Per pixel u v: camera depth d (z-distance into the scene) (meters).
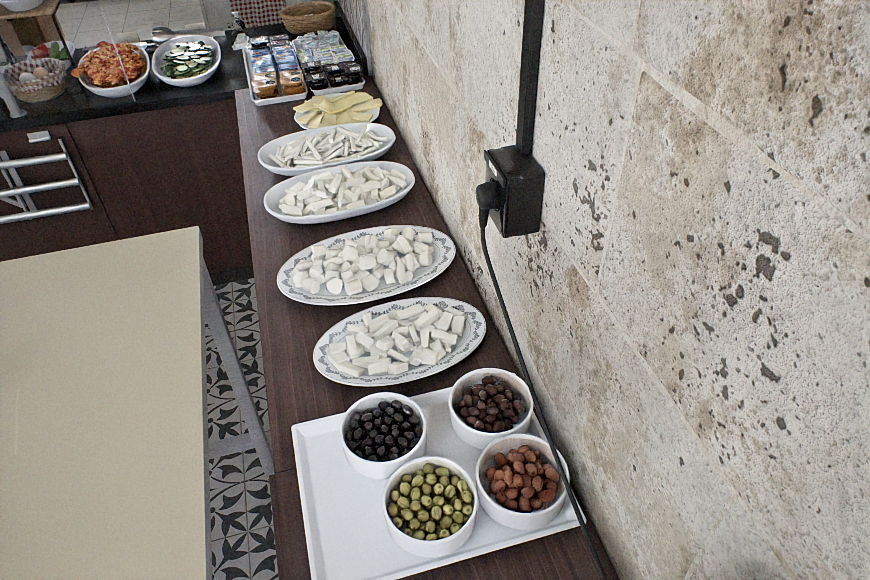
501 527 0.924
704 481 0.619
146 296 1.175
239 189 2.301
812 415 0.460
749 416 0.531
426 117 1.463
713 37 0.480
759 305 0.492
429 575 0.880
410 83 1.558
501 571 0.881
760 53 0.437
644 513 0.765
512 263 1.065
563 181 0.793
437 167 1.453
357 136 1.671
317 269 1.304
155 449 0.927
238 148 2.199
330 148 1.661
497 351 1.183
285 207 1.470
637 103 0.599
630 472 0.780
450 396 1.023
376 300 1.294
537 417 1.071
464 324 1.193
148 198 2.228
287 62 2.077
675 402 0.644
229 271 2.559
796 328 0.458
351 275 1.296
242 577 1.704
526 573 0.878
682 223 0.569
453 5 1.094
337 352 1.156
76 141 2.035
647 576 0.795
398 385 1.129
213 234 2.392
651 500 0.739
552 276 0.900
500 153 0.878
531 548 0.904
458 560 0.874
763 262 0.478
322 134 1.687
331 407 1.097
